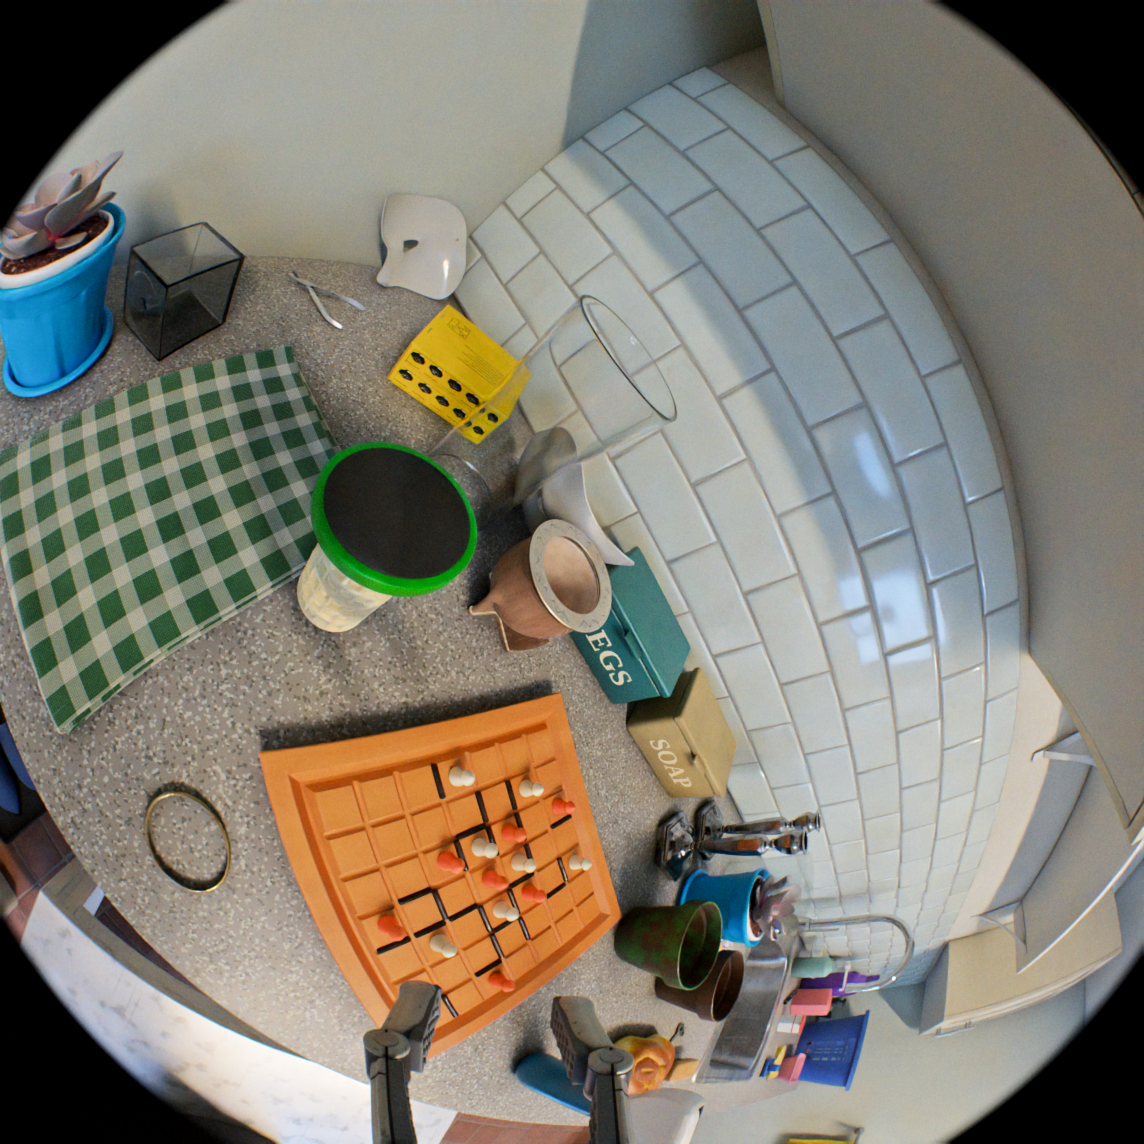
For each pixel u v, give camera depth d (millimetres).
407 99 142
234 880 108
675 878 388
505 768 280
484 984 169
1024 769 296
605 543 334
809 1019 637
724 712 535
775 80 128
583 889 278
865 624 391
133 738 96
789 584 423
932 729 377
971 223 99
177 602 141
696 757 402
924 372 258
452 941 176
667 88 203
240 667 169
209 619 156
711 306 341
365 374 312
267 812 147
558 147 296
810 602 420
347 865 158
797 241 263
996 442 241
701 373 380
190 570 153
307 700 198
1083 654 145
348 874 157
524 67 146
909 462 305
